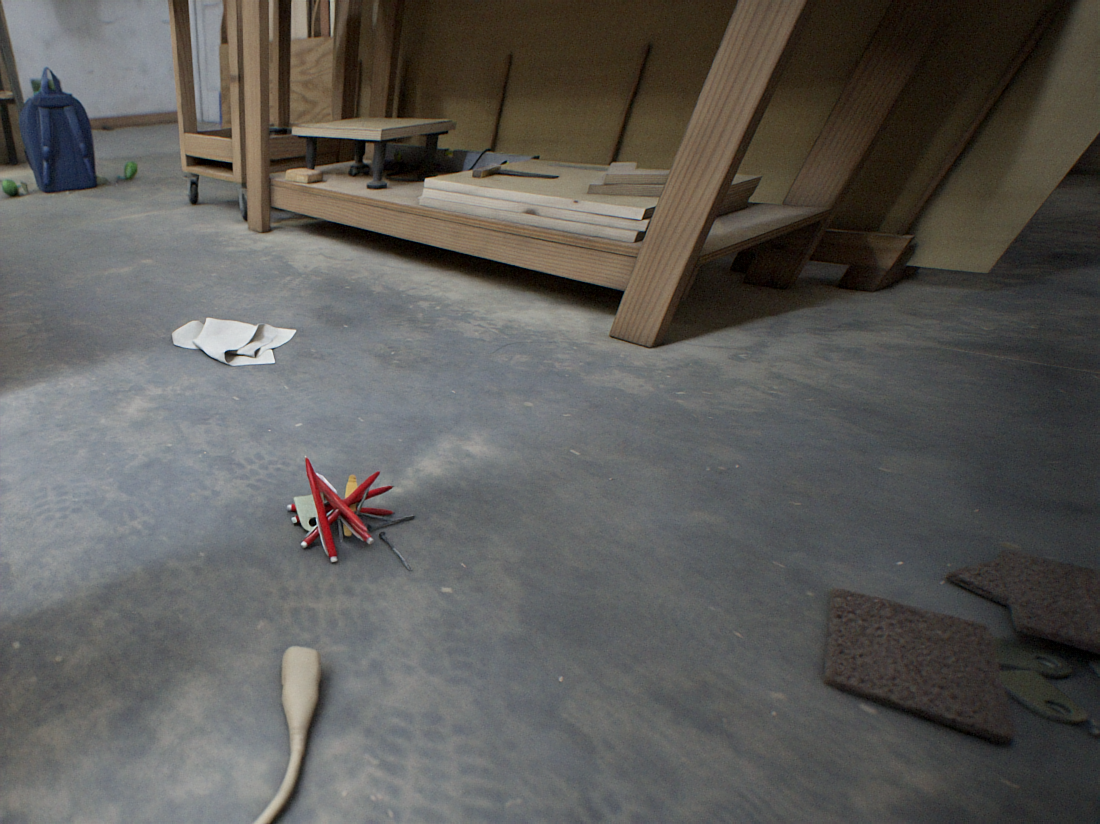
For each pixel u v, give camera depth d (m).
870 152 1.256
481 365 1.149
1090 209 1.716
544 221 1.311
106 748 0.535
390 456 0.903
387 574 0.700
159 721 0.555
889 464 0.839
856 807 0.478
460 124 2.009
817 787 0.490
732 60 0.952
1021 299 1.266
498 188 1.386
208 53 5.240
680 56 1.499
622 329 1.207
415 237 1.585
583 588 0.671
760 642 0.604
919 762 0.506
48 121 2.674
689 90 1.507
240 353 1.212
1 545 0.767
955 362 1.068
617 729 0.533
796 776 0.497
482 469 0.867
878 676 0.558
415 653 0.607
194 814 0.485
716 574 0.682
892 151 1.297
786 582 0.669
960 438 0.881
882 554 0.699
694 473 0.840
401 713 0.553
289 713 0.538
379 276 1.623
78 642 0.634
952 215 1.269
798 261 1.366
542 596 0.664
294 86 3.058
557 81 1.729
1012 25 1.150
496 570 0.699
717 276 1.505
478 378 1.104
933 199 1.280
